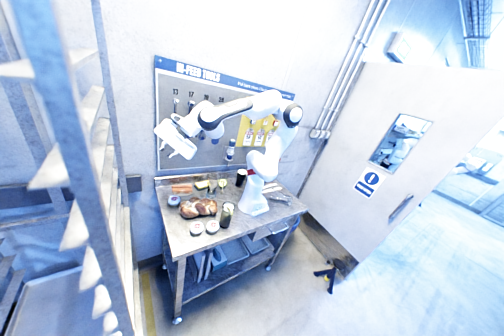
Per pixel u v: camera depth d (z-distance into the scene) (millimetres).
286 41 1059
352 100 1687
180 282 954
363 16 1279
